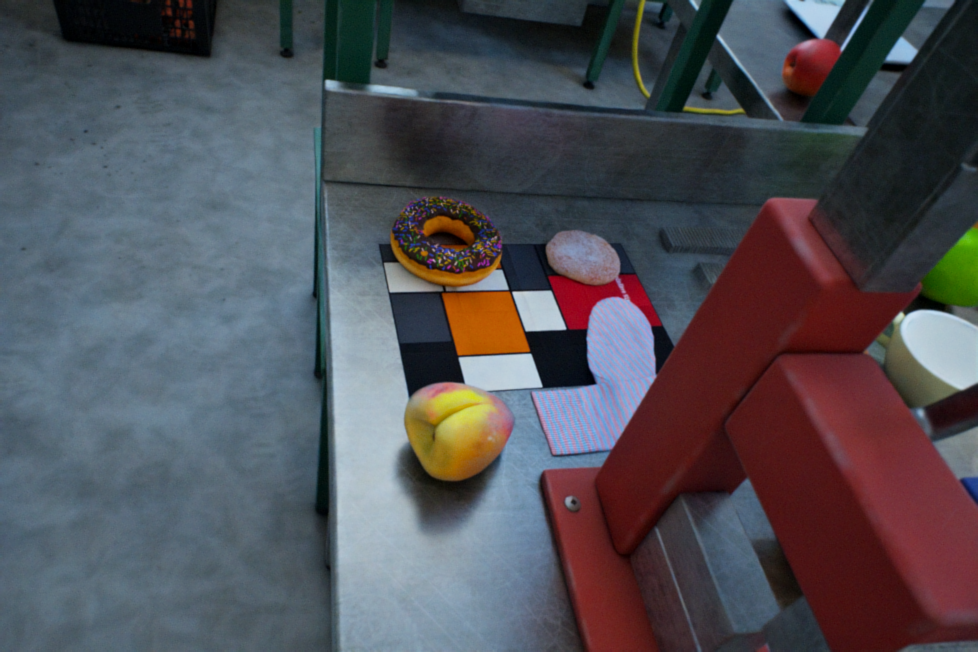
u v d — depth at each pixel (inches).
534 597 18.17
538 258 27.14
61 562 46.65
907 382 24.45
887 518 10.59
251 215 71.92
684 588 16.25
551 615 17.96
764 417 12.95
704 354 14.79
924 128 10.43
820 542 11.63
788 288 12.35
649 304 26.61
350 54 26.23
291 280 67.06
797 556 12.14
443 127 26.68
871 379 12.54
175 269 65.13
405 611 17.30
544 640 17.51
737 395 13.77
